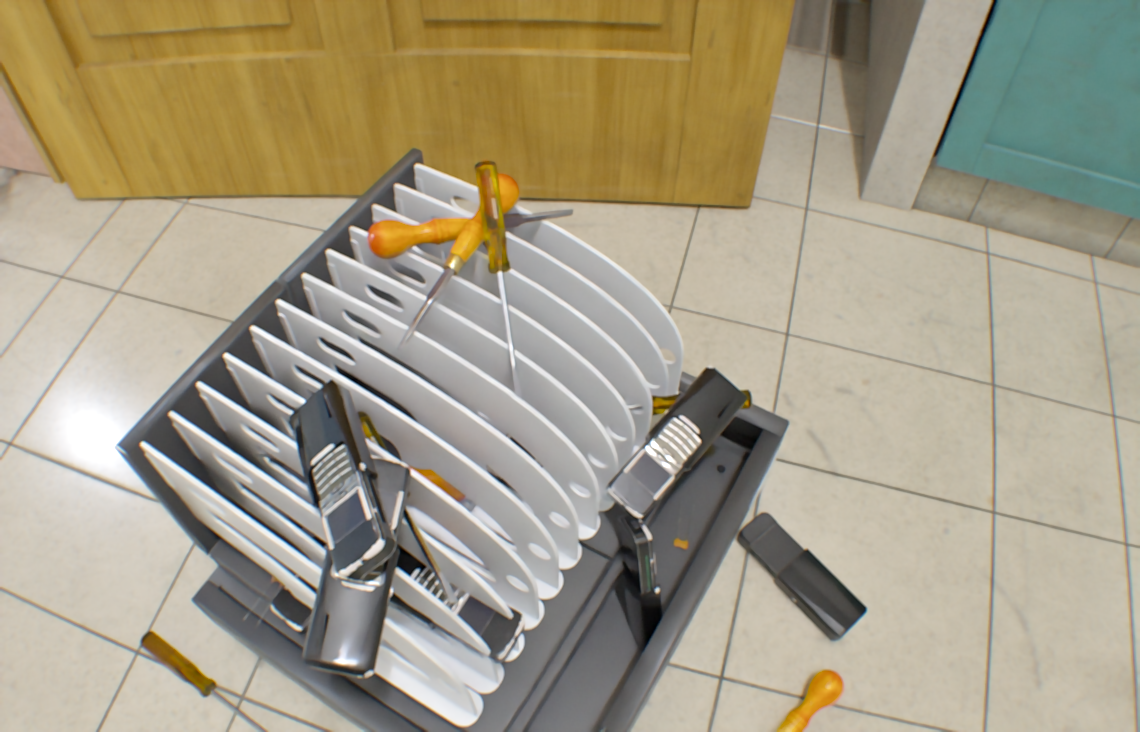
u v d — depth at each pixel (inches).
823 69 51.06
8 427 35.10
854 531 32.29
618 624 29.94
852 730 27.66
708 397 27.32
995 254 41.42
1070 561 31.20
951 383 36.52
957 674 28.69
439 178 28.76
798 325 38.49
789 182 44.41
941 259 41.12
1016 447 34.47
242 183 42.77
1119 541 31.64
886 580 31.02
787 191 43.97
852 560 31.56
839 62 51.59
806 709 27.40
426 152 40.78
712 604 30.62
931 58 35.82
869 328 38.40
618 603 30.42
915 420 35.36
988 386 36.41
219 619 26.95
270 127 39.66
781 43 34.63
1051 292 39.89
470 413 23.61
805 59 51.67
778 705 28.30
